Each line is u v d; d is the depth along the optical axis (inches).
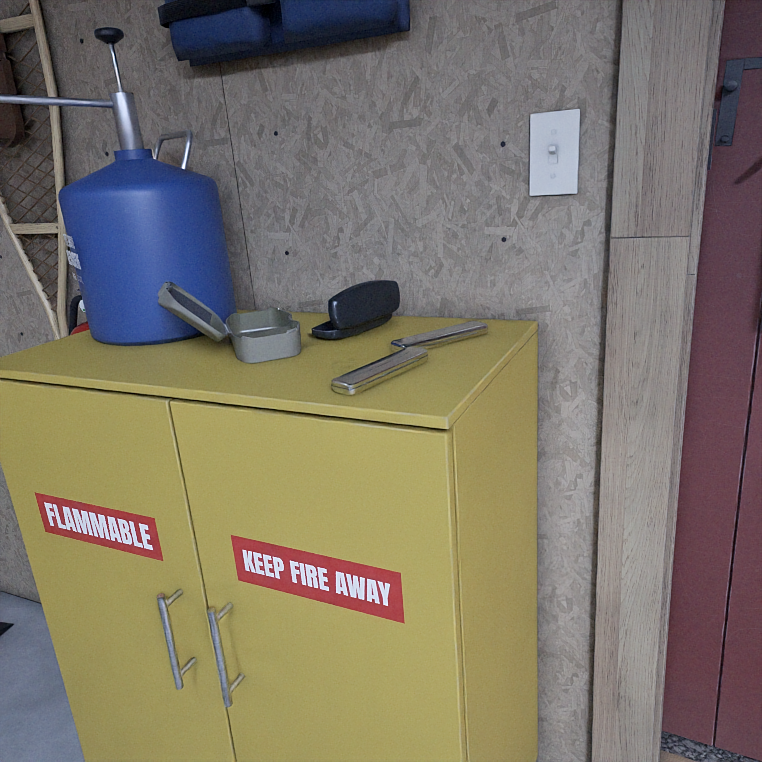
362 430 29.69
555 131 37.24
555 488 44.89
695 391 45.27
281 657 37.46
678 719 54.43
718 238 41.65
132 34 47.62
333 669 35.87
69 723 62.02
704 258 42.35
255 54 43.00
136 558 40.37
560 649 49.11
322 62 42.12
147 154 43.03
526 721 47.95
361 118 42.21
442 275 43.32
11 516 76.18
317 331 40.23
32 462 41.74
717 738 53.45
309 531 33.24
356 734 36.79
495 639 37.90
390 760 36.25
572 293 40.04
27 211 56.99
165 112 48.60
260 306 50.72
